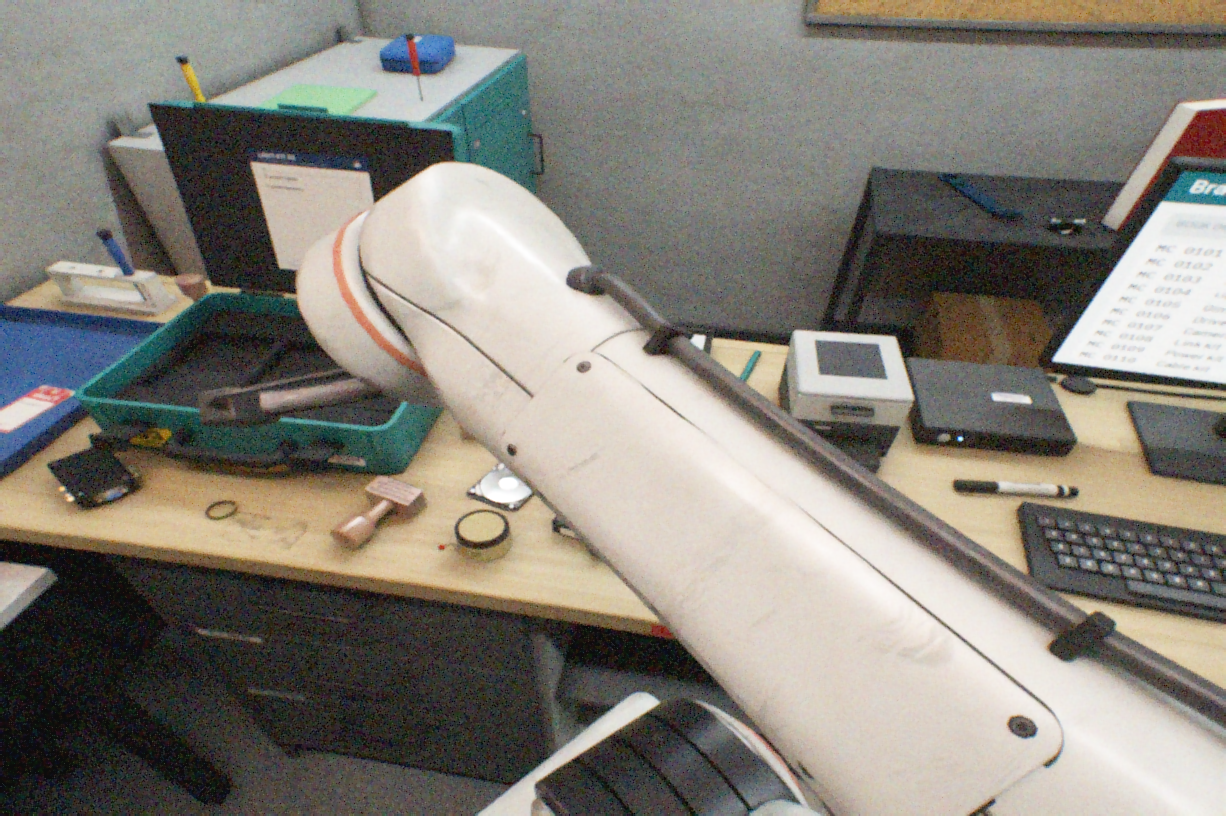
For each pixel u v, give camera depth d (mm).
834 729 150
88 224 1378
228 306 1121
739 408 191
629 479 186
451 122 1618
